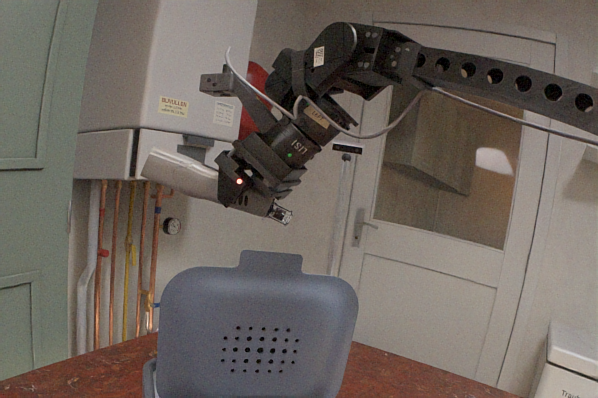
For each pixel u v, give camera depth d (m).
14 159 0.845
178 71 1.121
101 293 1.628
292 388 0.551
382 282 2.239
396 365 1.283
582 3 1.209
